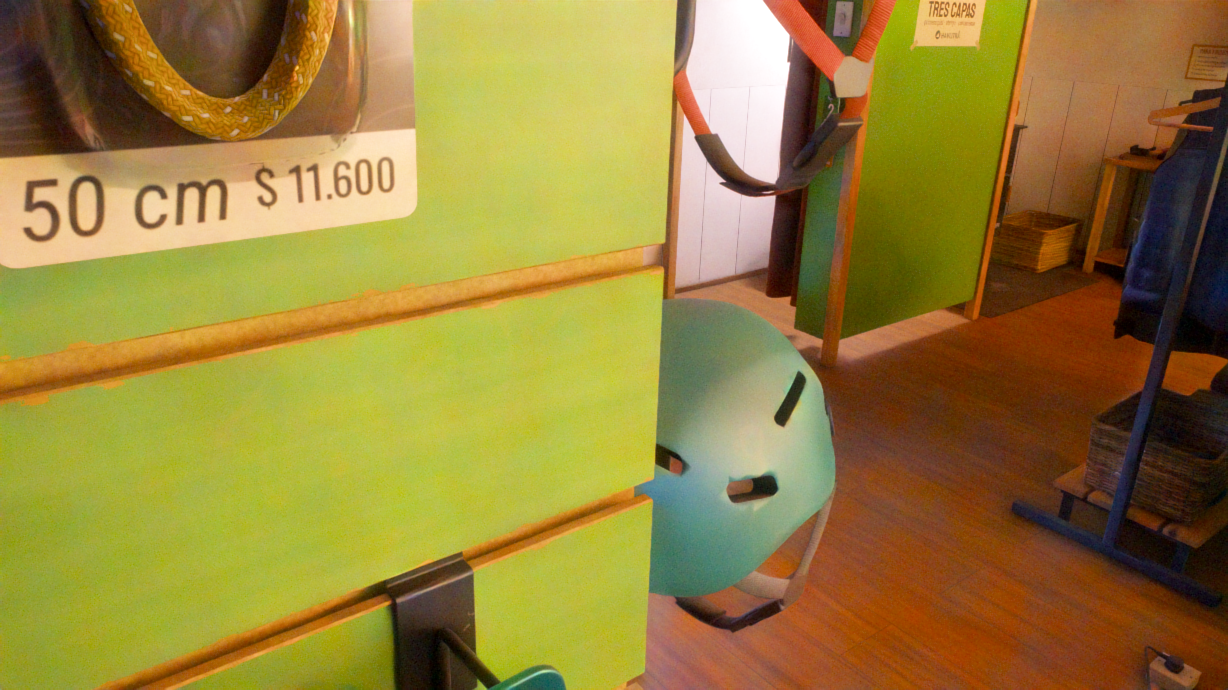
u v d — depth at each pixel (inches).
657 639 80.42
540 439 12.78
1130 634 82.81
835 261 134.49
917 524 99.14
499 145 10.91
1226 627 84.12
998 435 119.95
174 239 7.64
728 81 164.07
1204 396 112.57
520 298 11.81
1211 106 82.68
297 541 10.90
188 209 7.62
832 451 24.76
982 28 137.90
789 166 21.43
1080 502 104.44
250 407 10.02
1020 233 191.46
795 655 78.96
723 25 159.25
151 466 9.55
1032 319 164.04
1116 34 191.64
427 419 11.51
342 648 11.80
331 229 9.95
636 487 20.01
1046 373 140.40
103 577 9.61
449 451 11.87
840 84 19.11
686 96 24.78
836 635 81.58
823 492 23.06
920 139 137.01
